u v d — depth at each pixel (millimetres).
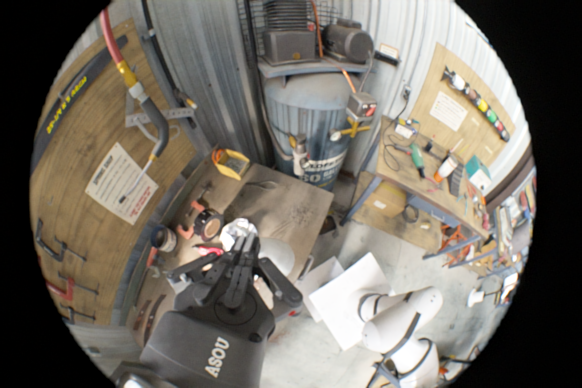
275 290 115
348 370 722
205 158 779
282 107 620
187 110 516
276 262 279
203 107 666
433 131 745
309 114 591
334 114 582
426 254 1190
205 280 104
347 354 835
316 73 522
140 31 164
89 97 129
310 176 972
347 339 440
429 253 1186
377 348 181
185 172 736
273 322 83
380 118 993
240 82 802
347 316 498
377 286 544
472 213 496
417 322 174
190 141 689
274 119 732
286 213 668
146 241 588
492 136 304
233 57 645
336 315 507
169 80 381
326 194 698
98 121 204
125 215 411
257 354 57
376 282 554
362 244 1365
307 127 653
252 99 945
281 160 981
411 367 93
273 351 926
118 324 294
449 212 555
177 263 574
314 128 650
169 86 433
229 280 114
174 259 583
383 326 208
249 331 73
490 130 300
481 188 521
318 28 426
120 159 339
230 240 580
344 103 548
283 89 564
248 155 1252
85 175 209
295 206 680
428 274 1074
